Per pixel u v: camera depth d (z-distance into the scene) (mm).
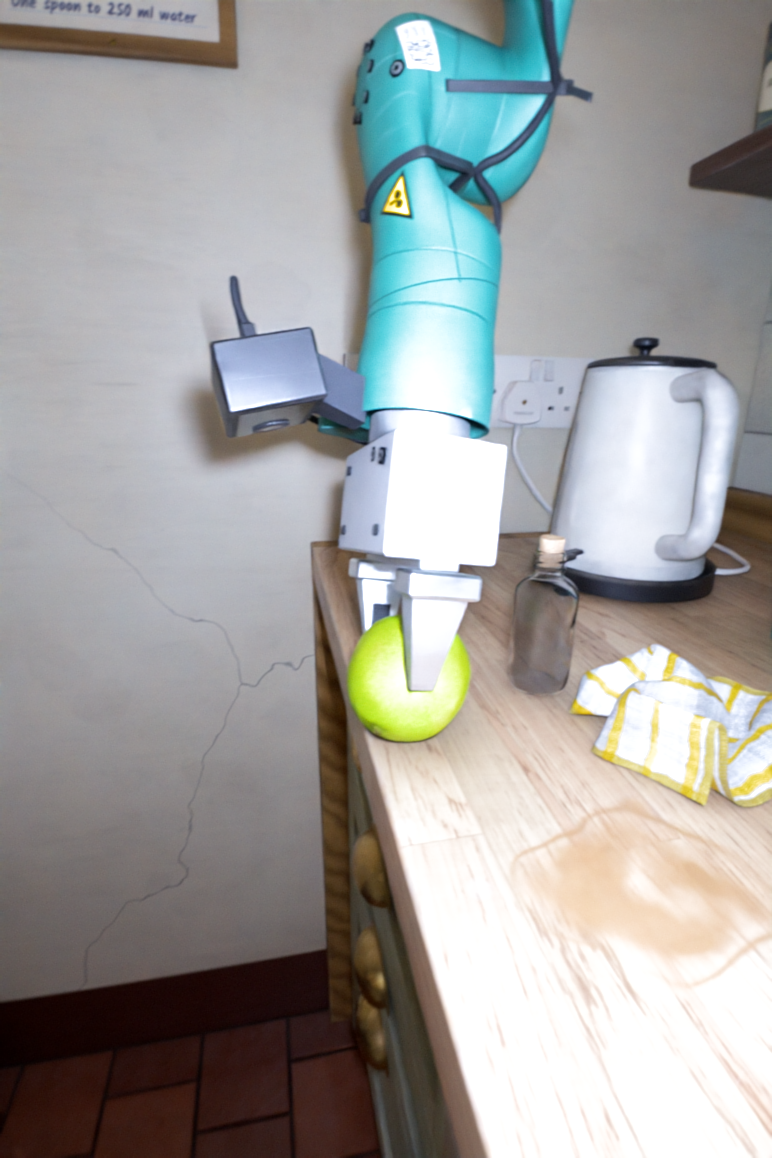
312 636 755
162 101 537
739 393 778
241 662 744
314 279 618
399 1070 506
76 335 586
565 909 199
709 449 421
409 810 249
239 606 719
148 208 563
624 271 689
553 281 675
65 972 845
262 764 801
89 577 667
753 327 751
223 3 512
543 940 188
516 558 644
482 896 205
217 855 835
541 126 268
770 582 569
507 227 644
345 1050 933
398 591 252
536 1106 141
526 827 239
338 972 929
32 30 487
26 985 838
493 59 256
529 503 762
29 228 546
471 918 196
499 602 505
